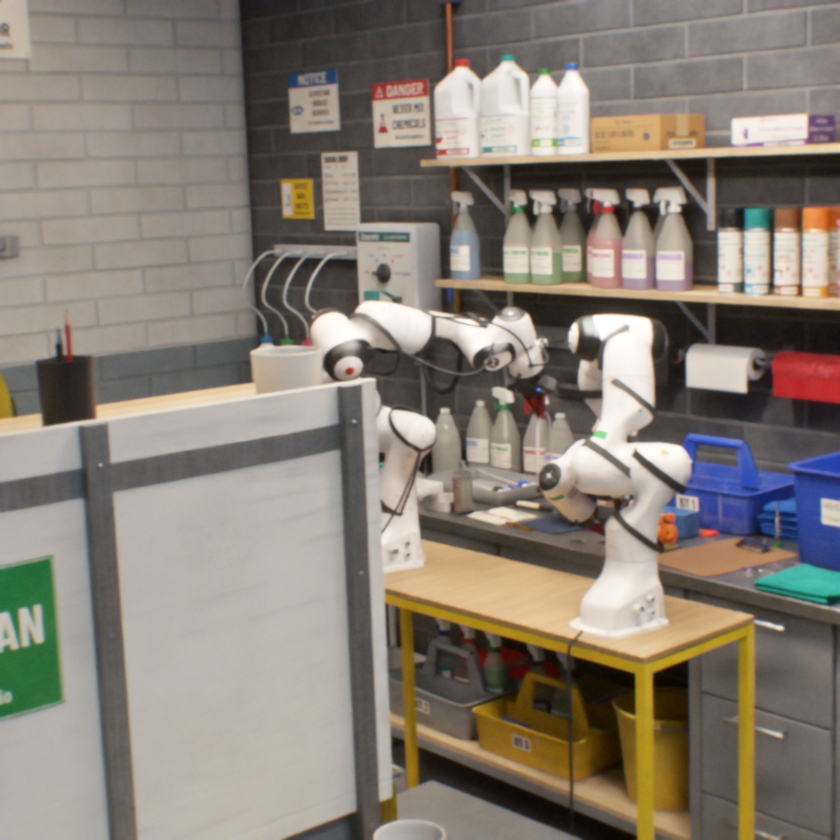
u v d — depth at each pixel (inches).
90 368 83.02
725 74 164.38
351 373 139.45
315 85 219.41
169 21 223.77
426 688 189.62
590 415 186.74
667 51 170.02
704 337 171.55
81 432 80.78
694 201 169.98
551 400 191.74
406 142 205.82
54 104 213.47
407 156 206.39
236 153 233.67
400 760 192.81
